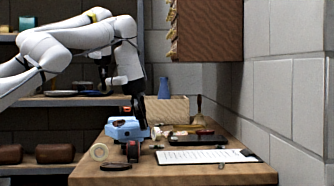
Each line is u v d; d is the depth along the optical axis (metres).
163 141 1.872
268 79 1.433
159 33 3.180
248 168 1.371
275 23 1.348
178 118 2.419
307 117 1.083
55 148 2.777
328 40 0.971
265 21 1.466
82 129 3.167
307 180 1.089
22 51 1.183
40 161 2.782
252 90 1.663
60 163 2.809
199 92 3.218
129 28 1.436
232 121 2.064
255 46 1.607
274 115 1.367
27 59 1.160
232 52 1.796
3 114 3.120
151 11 3.172
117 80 1.434
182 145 1.775
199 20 1.781
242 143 1.814
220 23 1.788
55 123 3.149
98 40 1.343
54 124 3.149
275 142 1.361
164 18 3.179
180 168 1.376
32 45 1.172
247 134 1.755
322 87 0.990
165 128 2.263
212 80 2.708
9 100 1.120
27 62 1.202
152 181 1.294
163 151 1.628
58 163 2.804
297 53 1.156
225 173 1.312
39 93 3.133
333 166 0.982
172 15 2.098
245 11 1.768
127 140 1.573
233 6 1.789
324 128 0.979
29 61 1.156
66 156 2.778
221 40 1.791
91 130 3.172
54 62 1.169
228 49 1.794
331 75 0.975
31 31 1.862
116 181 1.286
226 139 1.800
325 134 0.978
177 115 2.418
